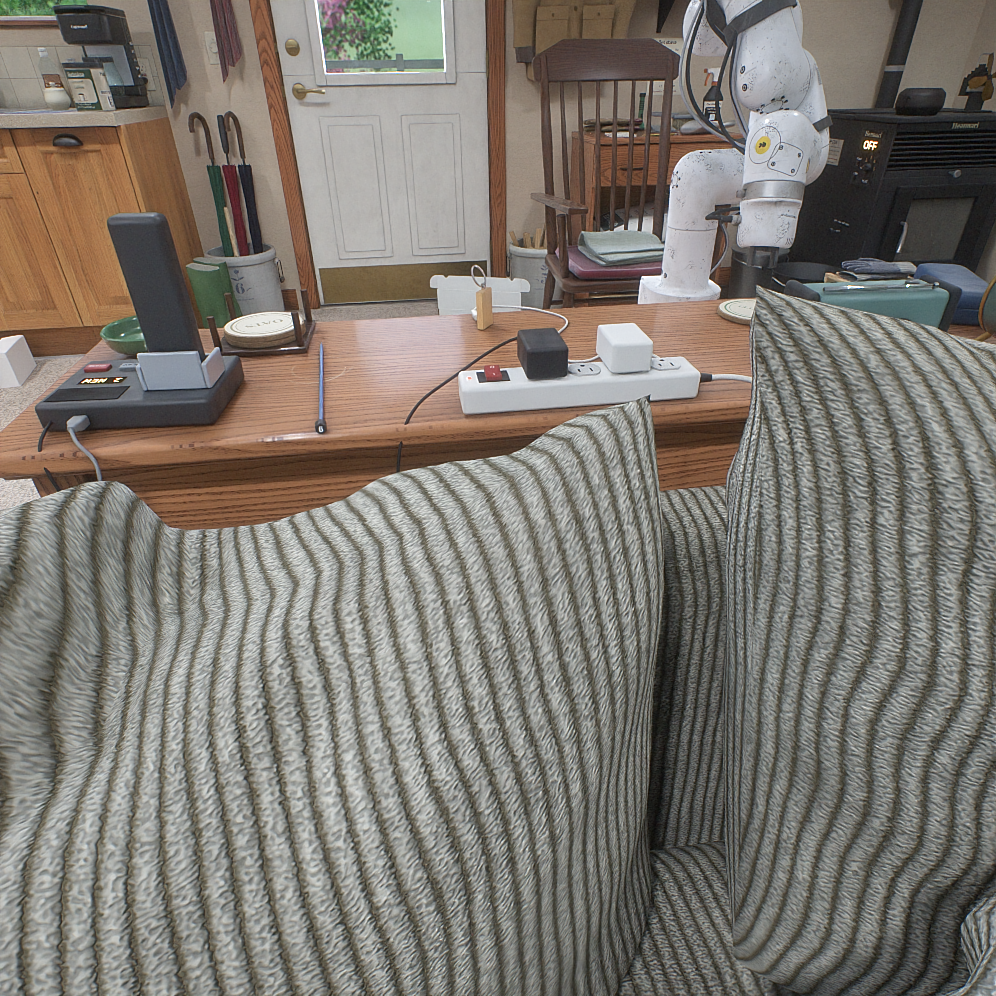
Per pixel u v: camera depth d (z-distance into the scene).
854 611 0.326
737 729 0.439
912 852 0.346
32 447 0.597
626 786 0.352
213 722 0.286
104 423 0.618
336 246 3.195
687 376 0.650
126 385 0.641
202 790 0.272
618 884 0.365
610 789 0.335
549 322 0.880
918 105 2.524
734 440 0.729
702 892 0.497
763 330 0.329
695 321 0.875
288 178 2.986
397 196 3.110
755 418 0.367
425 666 0.301
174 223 2.761
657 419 0.655
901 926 0.367
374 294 3.347
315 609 0.328
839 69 3.078
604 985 0.373
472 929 0.278
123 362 0.694
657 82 2.996
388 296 3.363
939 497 0.287
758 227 0.839
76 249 2.509
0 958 0.236
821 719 0.360
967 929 0.255
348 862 0.266
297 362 0.768
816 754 0.368
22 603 0.306
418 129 2.962
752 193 0.829
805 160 0.810
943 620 0.302
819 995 0.419
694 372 0.651
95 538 0.366
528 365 0.623
